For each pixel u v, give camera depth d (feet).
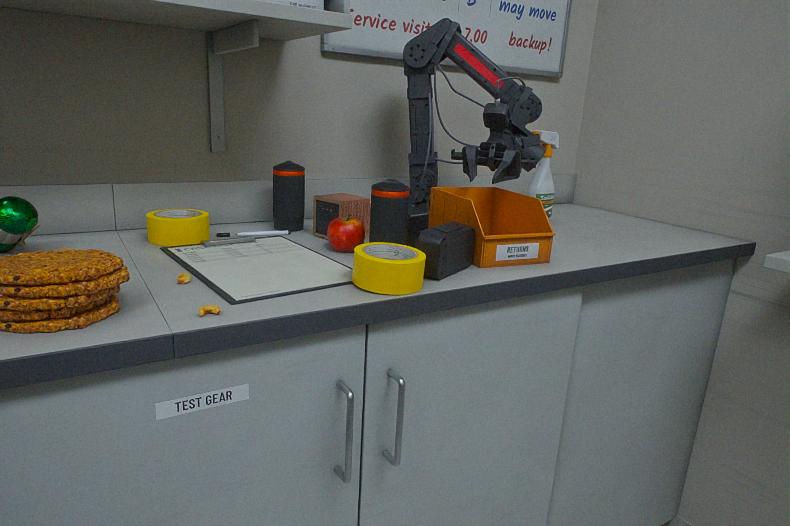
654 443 4.445
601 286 3.513
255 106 3.773
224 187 3.753
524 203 3.460
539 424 3.436
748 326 4.359
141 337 1.971
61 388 1.903
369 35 4.035
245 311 2.266
